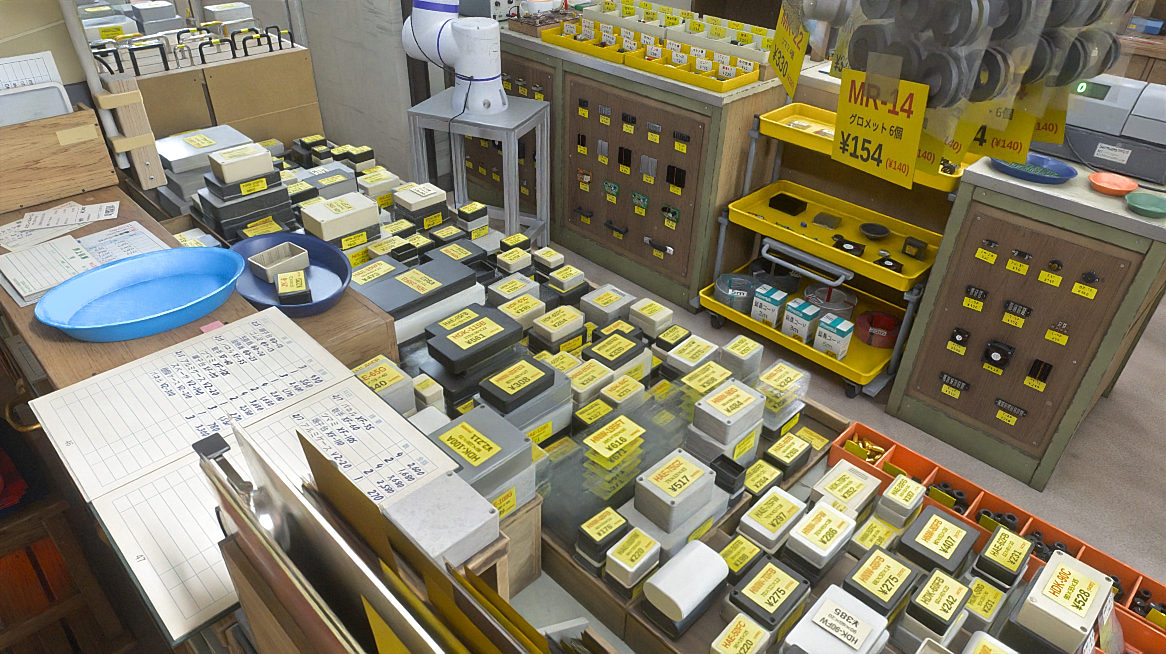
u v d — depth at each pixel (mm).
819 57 2583
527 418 879
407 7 2976
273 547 325
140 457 683
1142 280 1662
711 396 953
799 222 2442
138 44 1628
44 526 1373
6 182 1065
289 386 770
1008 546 836
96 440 700
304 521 340
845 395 2344
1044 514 1960
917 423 2216
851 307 2452
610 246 2901
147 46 1582
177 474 666
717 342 2564
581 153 2809
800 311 2310
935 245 2317
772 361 2482
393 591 298
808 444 1007
